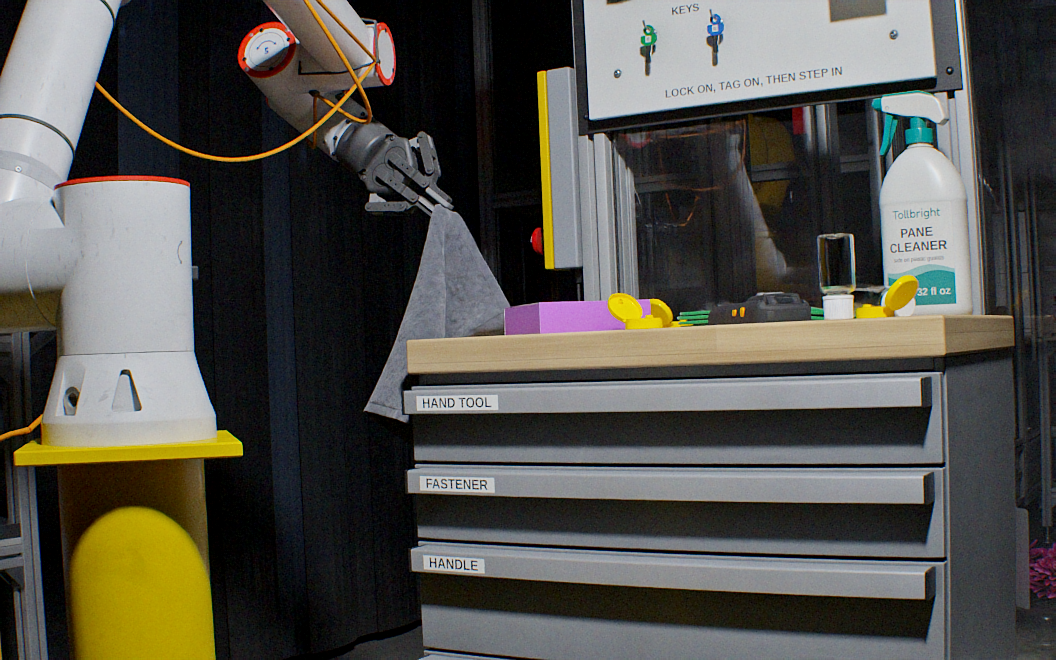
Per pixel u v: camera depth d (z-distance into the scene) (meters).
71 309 1.003
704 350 1.307
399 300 3.840
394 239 3.827
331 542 3.500
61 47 1.150
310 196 3.503
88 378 0.990
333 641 3.482
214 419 1.055
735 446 1.290
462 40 4.226
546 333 1.409
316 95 1.622
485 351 1.446
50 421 0.997
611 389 1.330
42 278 1.010
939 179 1.469
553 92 1.861
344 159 1.677
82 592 0.995
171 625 1.001
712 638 1.303
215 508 3.182
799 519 1.254
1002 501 1.437
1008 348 1.486
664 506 1.331
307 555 3.432
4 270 1.016
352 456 3.664
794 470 1.257
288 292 3.451
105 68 2.911
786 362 1.264
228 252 3.225
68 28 1.162
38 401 2.687
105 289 0.995
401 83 3.929
